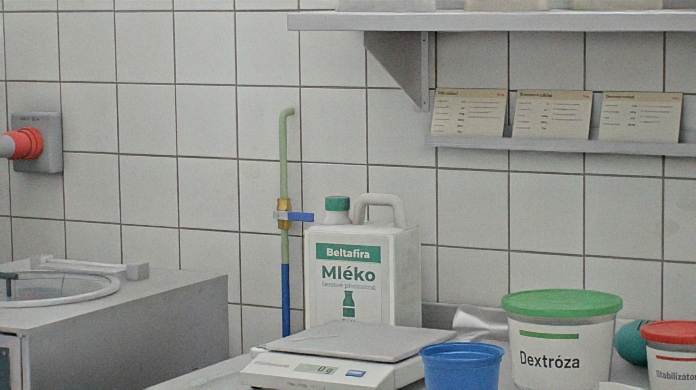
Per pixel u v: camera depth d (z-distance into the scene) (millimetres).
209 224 3612
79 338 3085
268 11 3486
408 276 3255
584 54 3169
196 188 3618
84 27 3713
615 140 3129
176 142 3632
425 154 3349
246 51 3520
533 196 3248
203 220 3619
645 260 3156
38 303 3159
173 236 3661
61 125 3768
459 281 3344
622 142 3108
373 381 2824
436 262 3365
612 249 3183
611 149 3120
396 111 3369
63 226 3802
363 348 2939
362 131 3411
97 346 3132
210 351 3452
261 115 3520
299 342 2995
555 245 3238
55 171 3757
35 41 3781
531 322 2956
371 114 3397
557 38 3189
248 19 3510
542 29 2922
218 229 3603
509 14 2948
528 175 3248
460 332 3198
